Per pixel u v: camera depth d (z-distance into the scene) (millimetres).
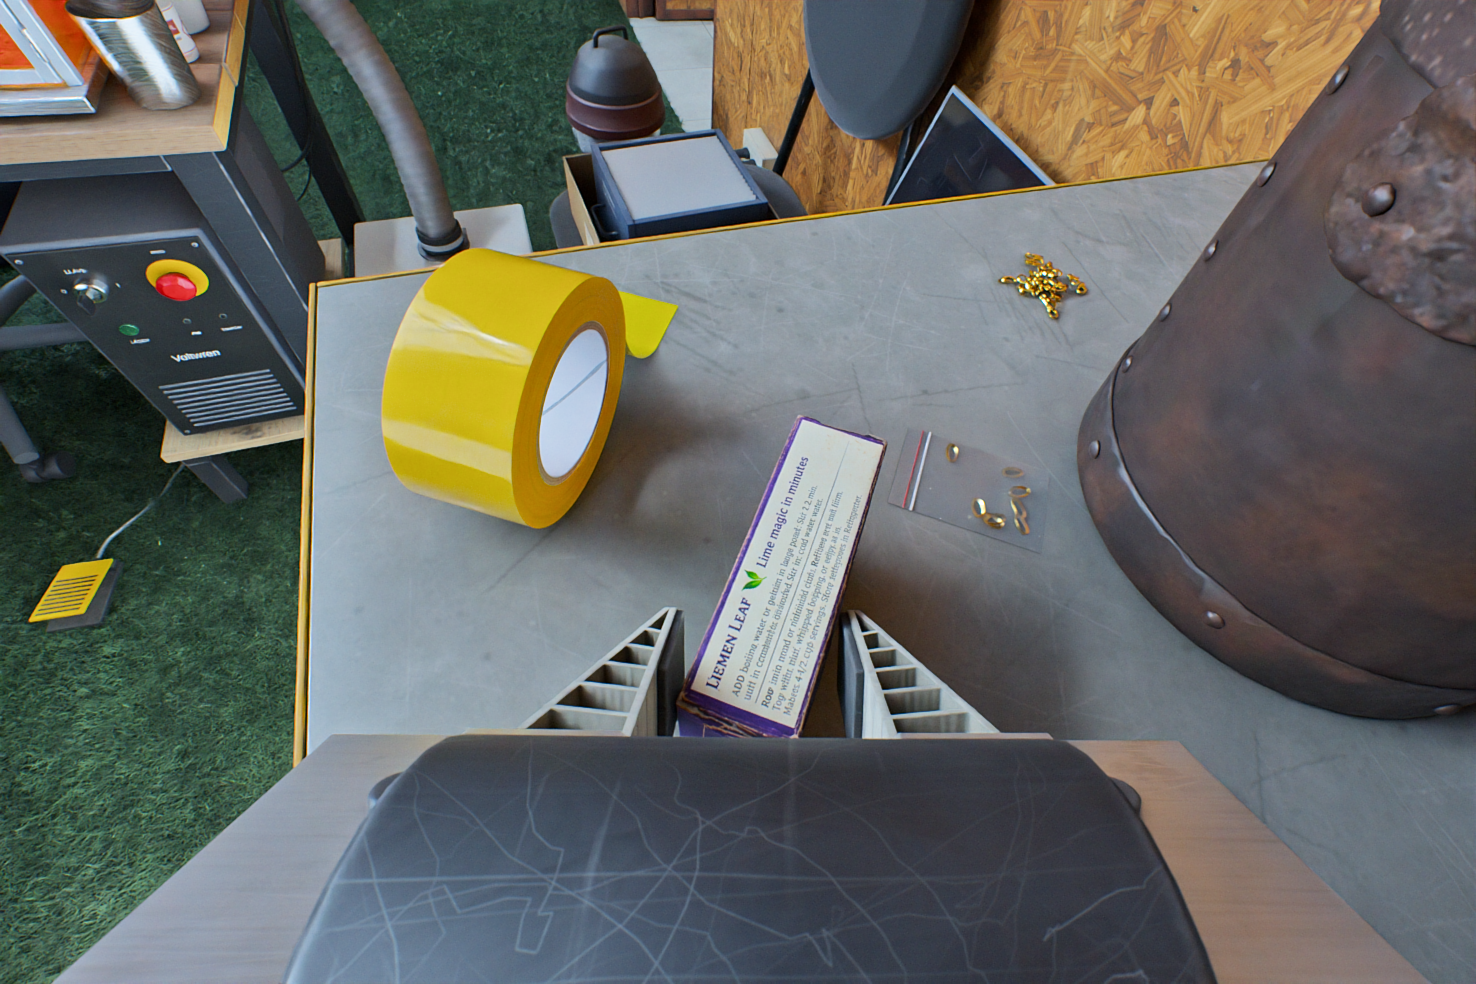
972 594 248
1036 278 355
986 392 308
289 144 1897
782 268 344
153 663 1070
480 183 1879
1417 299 152
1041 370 320
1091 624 246
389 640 217
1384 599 191
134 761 994
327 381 274
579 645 223
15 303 1340
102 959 56
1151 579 246
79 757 990
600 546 244
